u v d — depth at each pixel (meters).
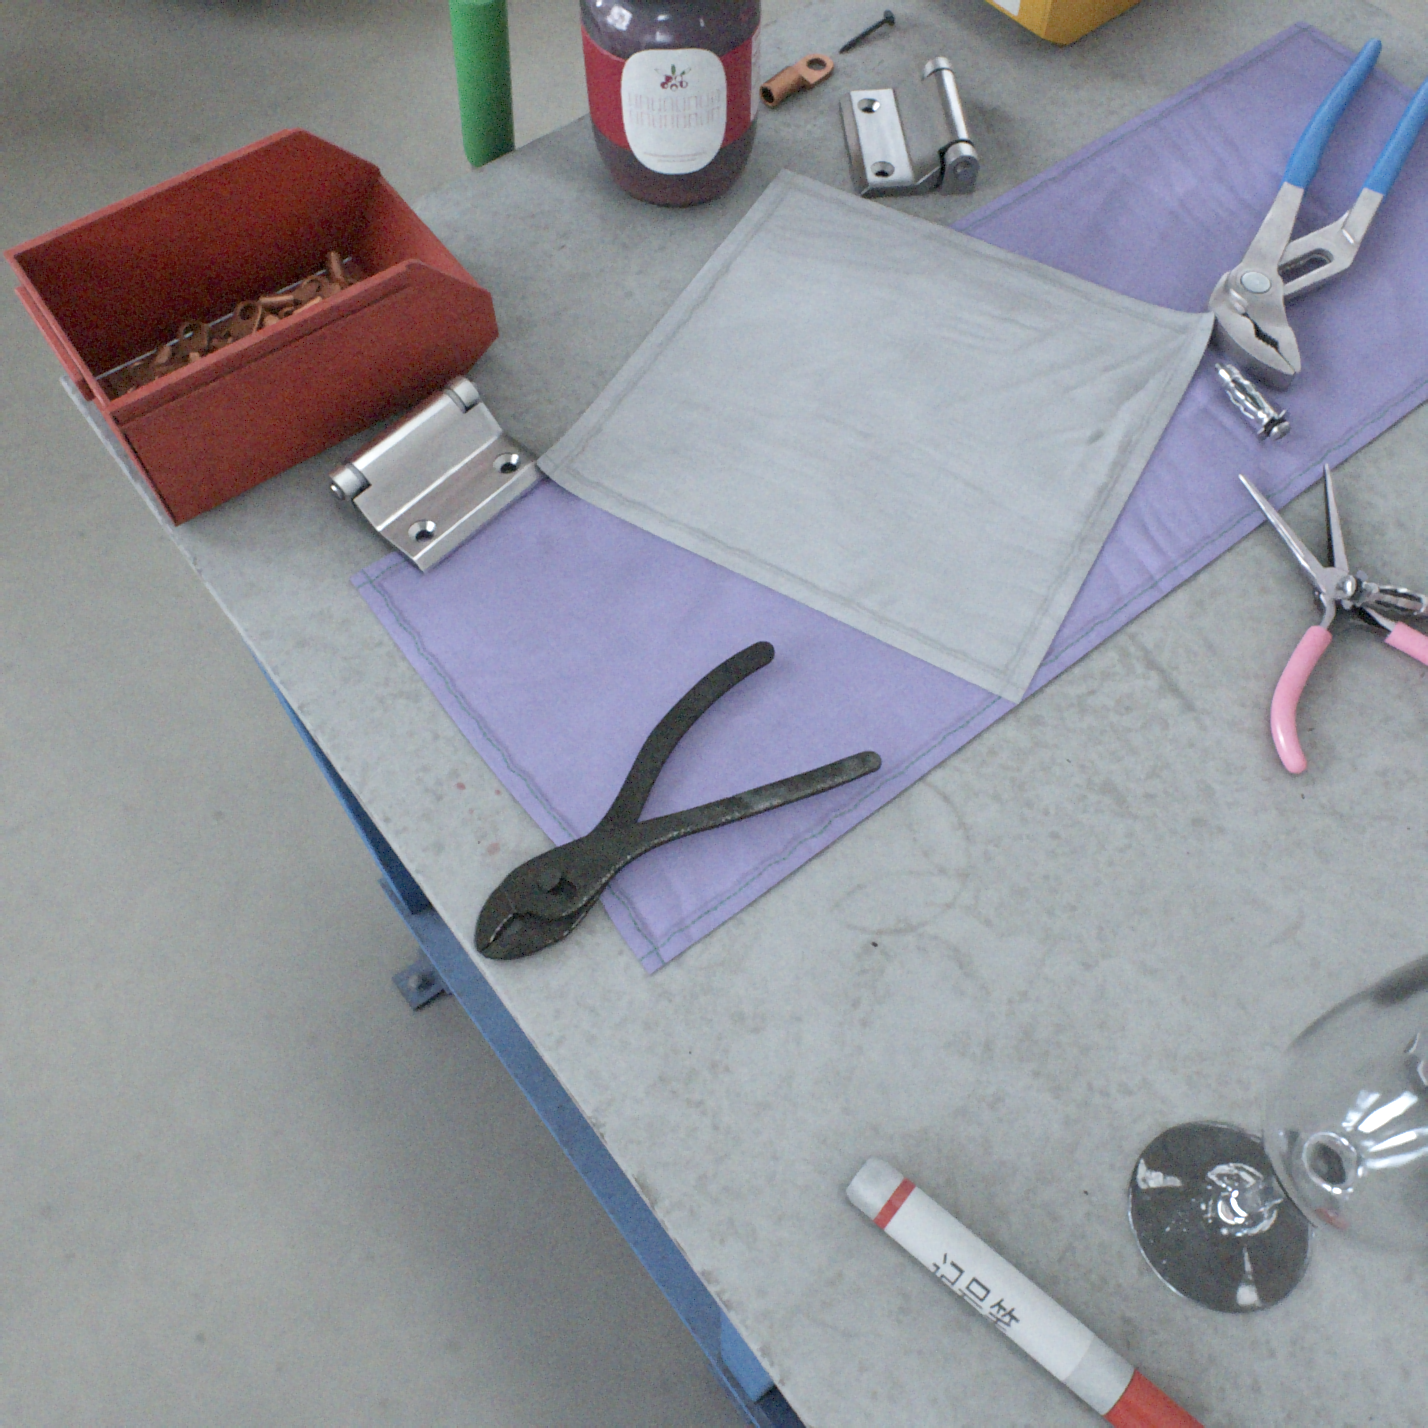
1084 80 0.695
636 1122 0.441
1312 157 0.645
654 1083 0.447
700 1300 0.975
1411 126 0.656
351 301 0.521
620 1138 0.439
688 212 0.649
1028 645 0.526
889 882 0.481
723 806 0.485
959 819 0.493
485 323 0.577
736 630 0.532
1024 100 0.688
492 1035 1.069
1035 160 0.666
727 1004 0.460
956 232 0.638
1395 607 0.533
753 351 0.602
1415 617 0.535
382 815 0.495
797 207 0.648
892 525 0.555
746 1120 0.441
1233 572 0.546
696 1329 0.966
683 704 0.508
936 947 0.470
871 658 0.525
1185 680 0.521
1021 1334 0.398
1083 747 0.507
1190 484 0.566
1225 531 0.554
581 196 0.654
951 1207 0.428
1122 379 0.593
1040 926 0.473
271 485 0.569
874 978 0.464
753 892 0.478
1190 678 0.522
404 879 1.060
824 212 0.646
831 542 0.551
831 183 0.658
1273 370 0.582
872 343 0.604
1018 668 0.521
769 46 0.710
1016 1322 0.398
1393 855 0.486
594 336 0.610
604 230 0.643
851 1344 0.409
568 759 0.504
